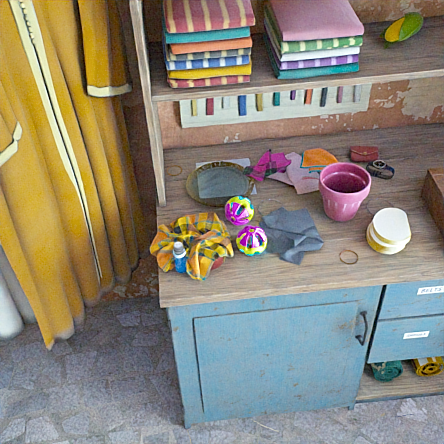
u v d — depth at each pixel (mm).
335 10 1515
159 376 2236
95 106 1561
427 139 1940
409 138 1948
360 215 1698
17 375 2263
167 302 1508
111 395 2189
